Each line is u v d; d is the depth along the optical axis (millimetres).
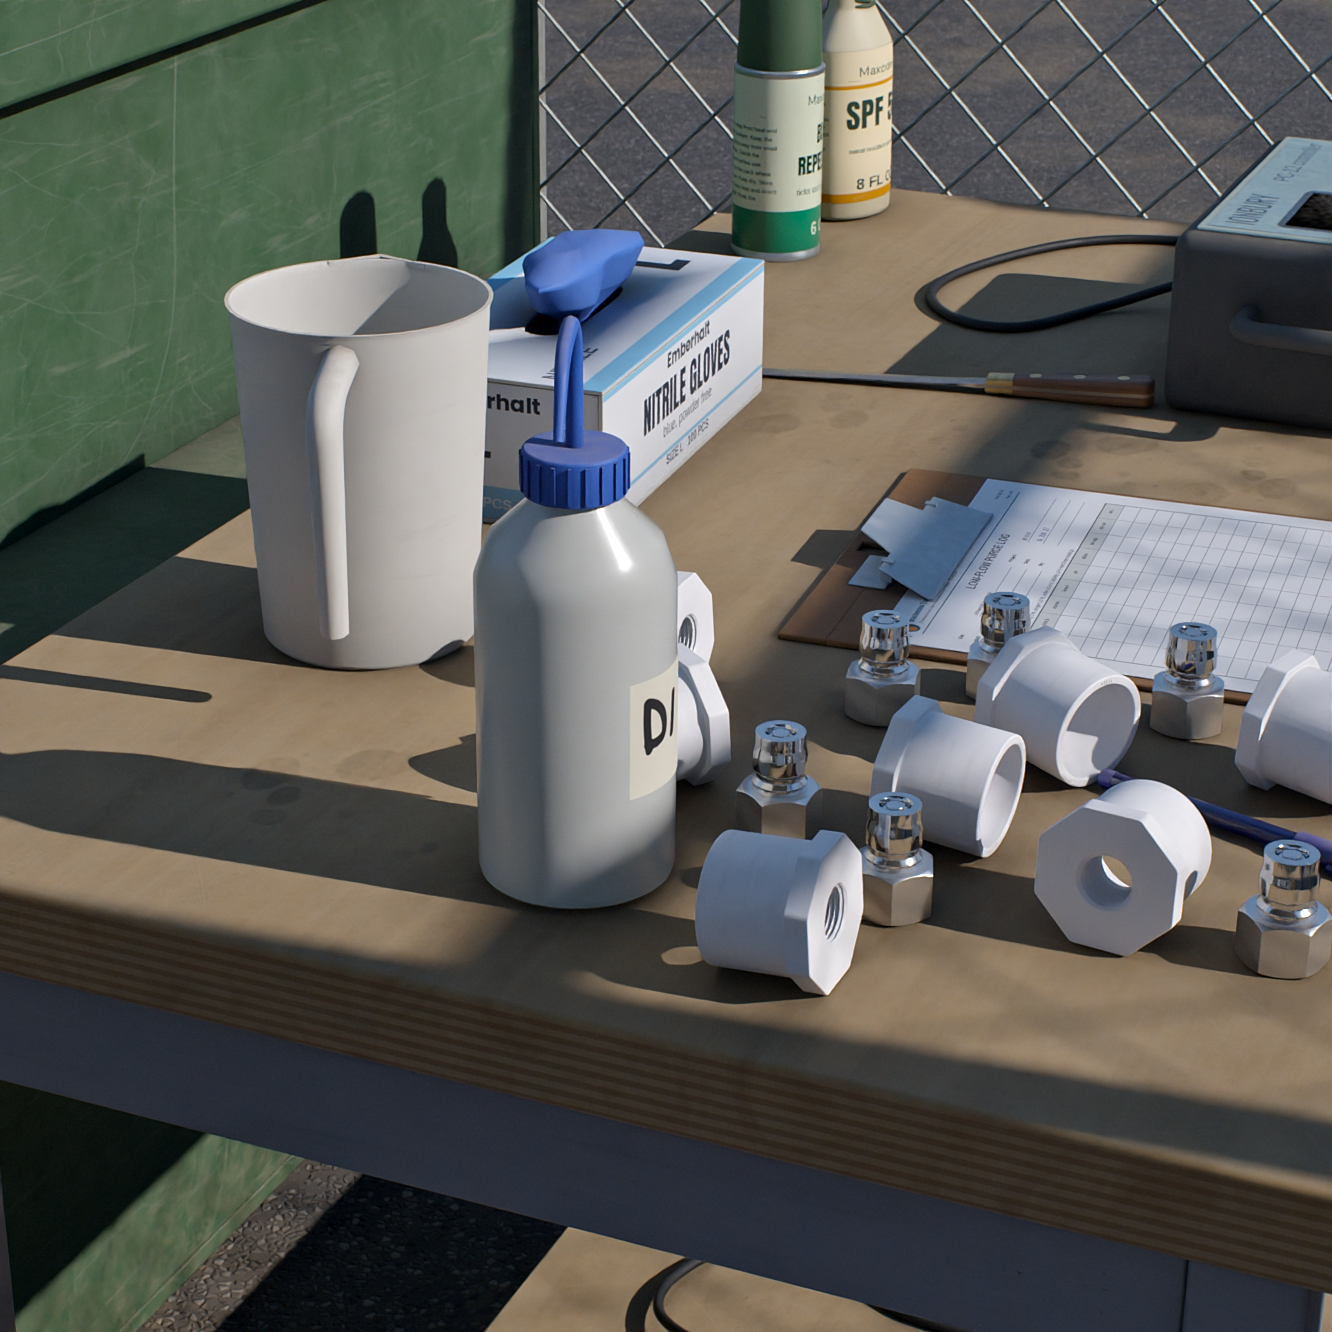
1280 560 1389
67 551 1648
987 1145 959
